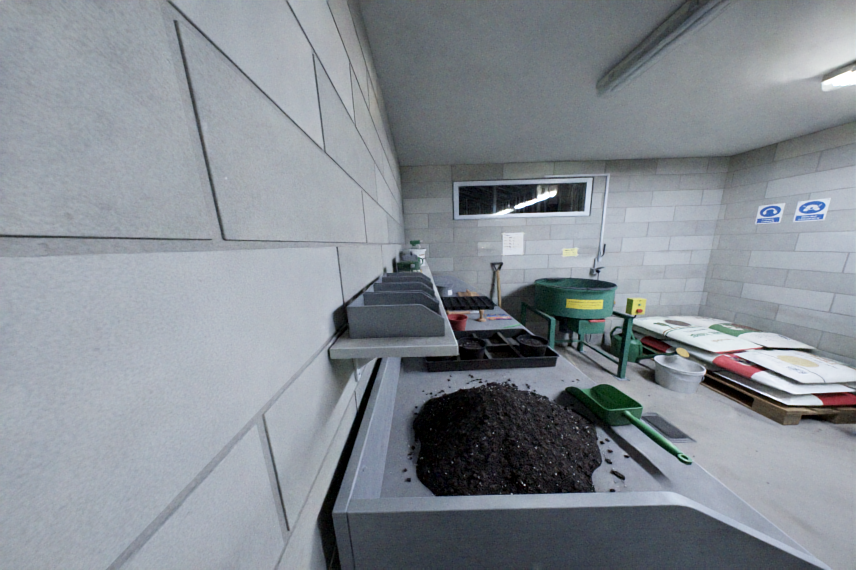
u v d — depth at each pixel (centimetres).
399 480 52.8
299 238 29.5
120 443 11.4
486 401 61.3
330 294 38.5
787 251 195.9
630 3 76.8
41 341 9.2
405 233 242.8
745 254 221.1
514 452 52.4
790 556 31.6
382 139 111.1
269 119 24.6
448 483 50.0
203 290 16.2
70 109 10.3
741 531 30.7
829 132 173.1
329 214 39.9
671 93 125.8
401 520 30.2
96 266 10.9
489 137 172.3
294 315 27.4
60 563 9.4
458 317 146.0
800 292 190.1
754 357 166.7
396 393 83.7
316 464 30.9
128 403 11.8
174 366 14.1
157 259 13.4
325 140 39.8
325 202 38.4
